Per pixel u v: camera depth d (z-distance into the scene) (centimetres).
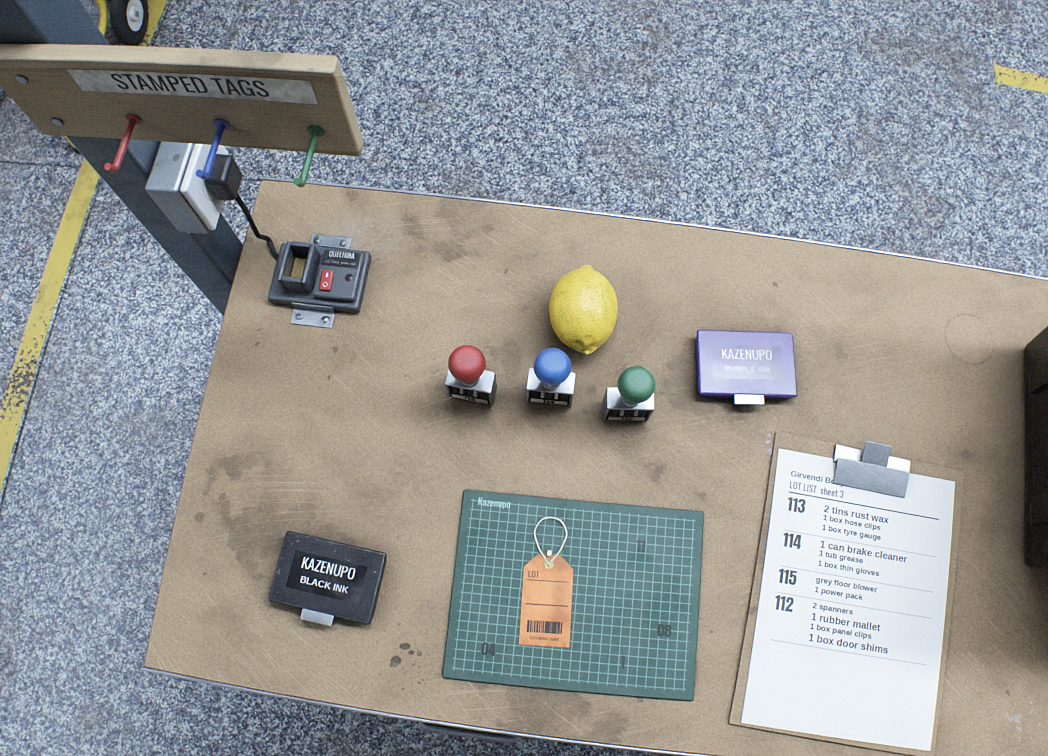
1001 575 85.1
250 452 90.1
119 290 179.5
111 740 150.6
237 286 96.2
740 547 86.6
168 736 151.0
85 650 155.8
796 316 94.4
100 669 154.7
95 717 151.9
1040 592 84.4
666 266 96.4
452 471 89.3
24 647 155.9
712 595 85.1
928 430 90.2
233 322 94.8
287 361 93.3
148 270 180.9
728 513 87.7
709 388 89.8
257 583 85.8
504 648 83.3
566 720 81.5
